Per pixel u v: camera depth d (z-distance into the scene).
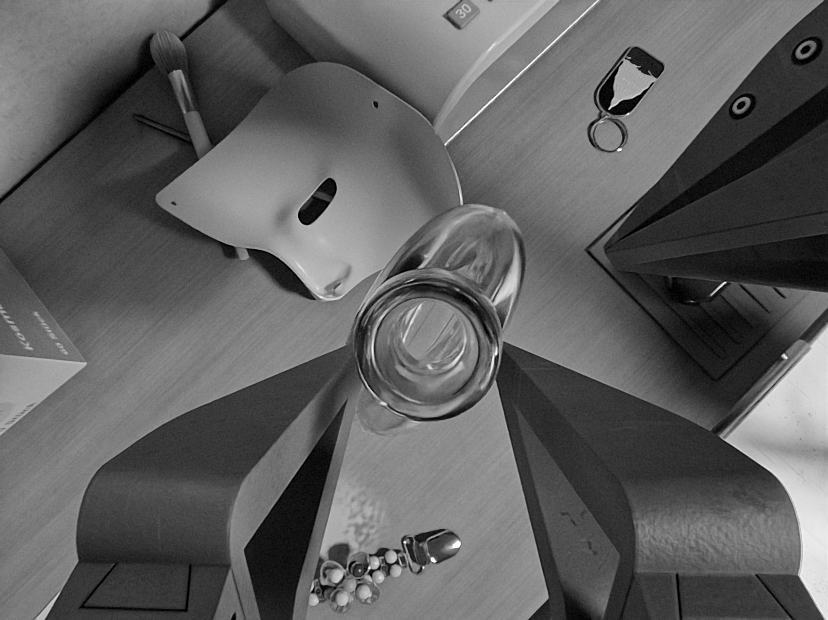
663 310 0.391
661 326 0.393
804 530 0.492
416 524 0.381
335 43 0.374
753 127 0.130
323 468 0.118
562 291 0.398
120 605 0.067
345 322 0.400
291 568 0.103
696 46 0.418
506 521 0.379
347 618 0.375
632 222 0.152
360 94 0.368
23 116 0.395
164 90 0.426
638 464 0.076
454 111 0.410
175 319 0.404
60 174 0.421
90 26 0.382
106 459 0.393
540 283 0.399
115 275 0.409
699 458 0.077
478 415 0.389
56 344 0.382
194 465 0.076
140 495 0.072
